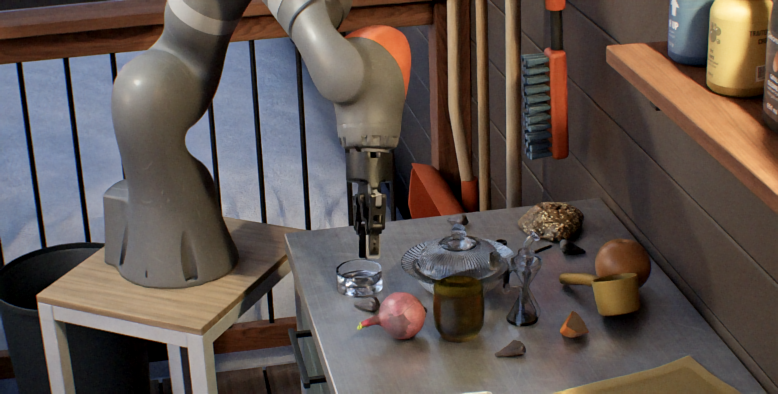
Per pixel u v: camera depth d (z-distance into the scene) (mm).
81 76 5004
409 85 4405
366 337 2186
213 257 2735
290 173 4103
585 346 2140
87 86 4898
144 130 2587
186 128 2642
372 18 3499
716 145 1599
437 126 3623
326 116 4687
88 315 2662
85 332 3233
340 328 2215
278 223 3942
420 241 2503
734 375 2045
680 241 2286
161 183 2652
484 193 3241
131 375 3368
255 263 2803
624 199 2536
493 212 2611
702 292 2215
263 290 2771
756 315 2019
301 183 4053
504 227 2548
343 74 2198
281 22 2334
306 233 2548
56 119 4593
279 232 2936
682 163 2242
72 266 3538
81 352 3252
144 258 2711
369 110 2229
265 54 5186
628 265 2246
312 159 4218
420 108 4274
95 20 3305
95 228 3874
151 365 3859
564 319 2222
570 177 2844
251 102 4687
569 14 2733
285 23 2317
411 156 4495
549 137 2682
